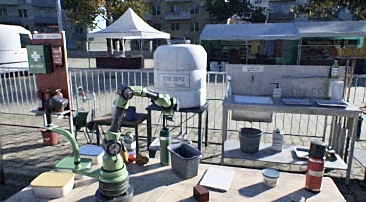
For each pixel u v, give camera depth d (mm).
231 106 2876
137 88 1173
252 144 3064
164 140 1550
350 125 2879
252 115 2928
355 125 2594
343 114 2605
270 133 3966
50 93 3816
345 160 3213
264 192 1295
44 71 3747
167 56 3059
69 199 1243
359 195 2570
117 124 1150
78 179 1429
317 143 1249
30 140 4090
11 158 3442
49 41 3781
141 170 1531
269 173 1360
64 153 3596
